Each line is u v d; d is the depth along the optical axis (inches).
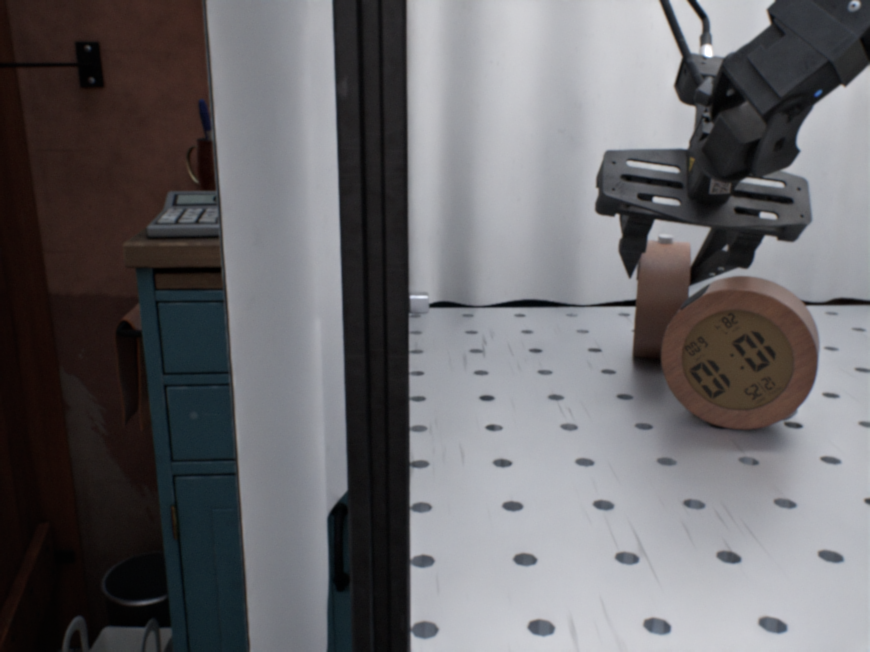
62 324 51.78
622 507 19.32
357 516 10.84
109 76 47.79
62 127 48.45
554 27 32.67
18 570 48.55
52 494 54.84
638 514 19.03
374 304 10.21
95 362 52.59
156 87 48.09
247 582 11.27
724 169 22.61
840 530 18.48
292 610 12.83
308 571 13.17
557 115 33.54
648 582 16.57
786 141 21.36
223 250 10.00
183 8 46.97
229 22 9.73
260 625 12.02
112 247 50.58
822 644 14.91
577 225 34.36
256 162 10.57
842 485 20.42
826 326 32.54
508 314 33.87
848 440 22.83
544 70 33.22
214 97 9.35
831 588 16.47
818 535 18.28
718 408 23.41
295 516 12.55
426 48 32.32
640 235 25.26
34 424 53.38
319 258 17.18
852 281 36.25
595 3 31.91
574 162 33.71
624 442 22.59
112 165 49.20
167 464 39.60
